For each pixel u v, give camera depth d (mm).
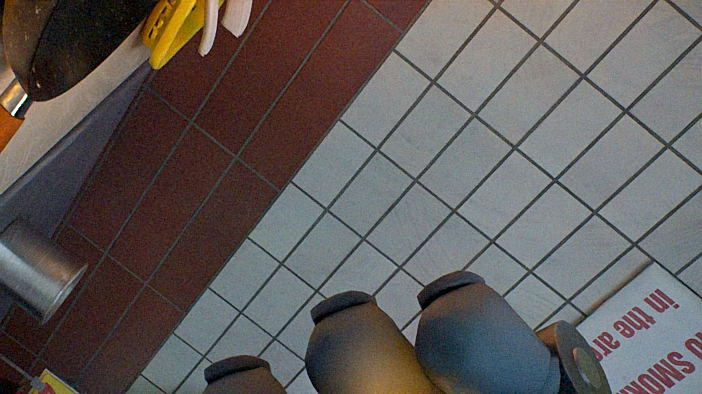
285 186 1127
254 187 1141
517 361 151
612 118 962
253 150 1115
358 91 1035
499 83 981
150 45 876
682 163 962
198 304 1263
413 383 163
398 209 1094
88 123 966
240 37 1047
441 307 152
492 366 149
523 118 991
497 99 990
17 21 488
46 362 1416
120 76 942
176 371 1339
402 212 1094
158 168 1172
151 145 1158
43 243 941
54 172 967
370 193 1095
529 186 1028
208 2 864
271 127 1092
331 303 164
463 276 155
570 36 934
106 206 1229
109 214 1234
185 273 1243
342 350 158
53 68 594
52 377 1260
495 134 1010
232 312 1252
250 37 1043
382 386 159
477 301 151
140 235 1235
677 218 993
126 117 1149
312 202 1126
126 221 1231
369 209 1106
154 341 1323
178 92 1108
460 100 1003
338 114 1057
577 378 159
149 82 1114
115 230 1244
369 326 160
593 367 166
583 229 1033
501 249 1077
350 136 1066
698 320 1039
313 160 1097
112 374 1384
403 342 162
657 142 959
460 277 155
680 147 955
